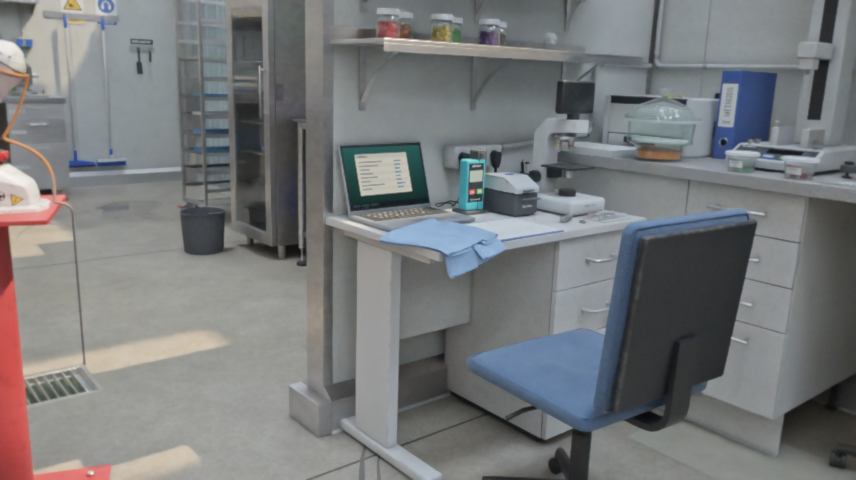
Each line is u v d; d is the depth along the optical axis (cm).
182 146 576.2
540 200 248.0
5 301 171.6
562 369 179.3
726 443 242.3
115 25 700.0
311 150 227.9
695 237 151.7
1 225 156.1
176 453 224.6
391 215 223.8
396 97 236.6
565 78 286.2
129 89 719.9
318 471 217.1
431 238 197.6
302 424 244.9
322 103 219.6
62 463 216.9
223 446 229.7
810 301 227.9
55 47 671.3
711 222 158.5
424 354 267.3
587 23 288.9
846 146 246.3
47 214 164.6
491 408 252.5
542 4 270.9
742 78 256.5
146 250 472.6
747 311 229.2
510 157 275.9
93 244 483.9
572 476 191.3
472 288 252.9
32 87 663.8
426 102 244.9
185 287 395.5
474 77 255.8
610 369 153.0
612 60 259.1
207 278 413.9
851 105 260.9
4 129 606.9
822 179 215.2
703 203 236.6
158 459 220.8
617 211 263.3
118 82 712.1
